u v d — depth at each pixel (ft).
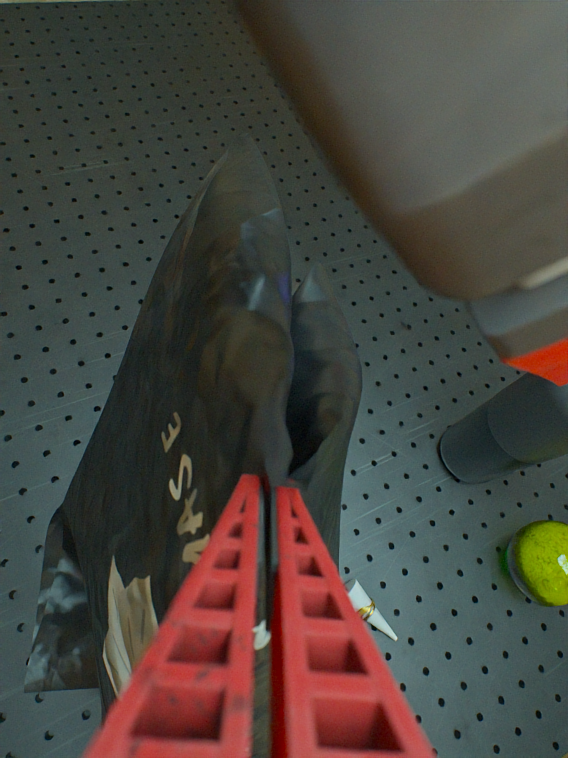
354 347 0.597
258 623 0.384
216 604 0.225
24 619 1.186
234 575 0.228
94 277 1.640
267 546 0.302
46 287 1.584
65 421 1.413
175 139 2.003
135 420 0.736
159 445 0.592
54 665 1.130
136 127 1.984
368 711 0.168
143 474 0.633
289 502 0.313
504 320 0.188
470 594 1.454
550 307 0.179
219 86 2.209
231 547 0.252
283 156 2.102
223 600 0.225
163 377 0.631
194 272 0.593
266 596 0.261
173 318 0.635
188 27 2.348
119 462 0.775
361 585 1.396
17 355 1.473
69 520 1.081
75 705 1.136
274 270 0.554
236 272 0.518
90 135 1.910
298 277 1.832
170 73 2.174
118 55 2.149
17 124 1.853
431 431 1.669
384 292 1.894
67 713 1.126
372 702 0.167
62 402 1.434
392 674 1.313
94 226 1.729
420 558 1.468
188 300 0.586
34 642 1.152
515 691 1.363
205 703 0.165
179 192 1.884
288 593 0.218
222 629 0.193
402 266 1.975
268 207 0.636
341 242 1.958
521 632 1.439
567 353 0.273
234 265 0.528
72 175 1.806
